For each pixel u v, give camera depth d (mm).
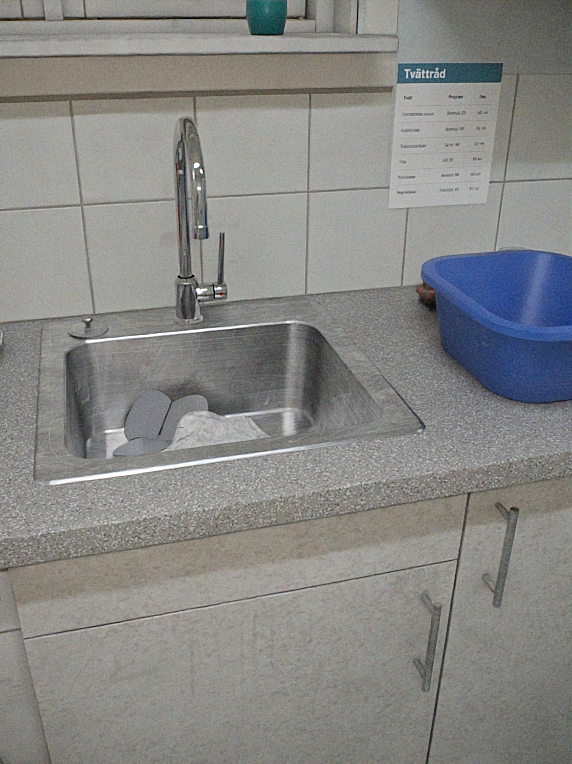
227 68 1210
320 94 1275
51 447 933
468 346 1107
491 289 1263
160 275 1343
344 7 1255
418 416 1014
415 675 1118
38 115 1173
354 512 939
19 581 853
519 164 1433
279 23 1148
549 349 987
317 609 999
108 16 1263
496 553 1044
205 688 1011
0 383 1096
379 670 1090
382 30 1247
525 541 1049
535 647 1167
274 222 1355
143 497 844
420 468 900
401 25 1261
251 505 841
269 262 1387
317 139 1308
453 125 1359
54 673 929
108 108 1195
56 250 1275
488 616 1101
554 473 947
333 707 1101
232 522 845
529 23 1317
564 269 1235
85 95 1179
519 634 1141
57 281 1299
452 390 1083
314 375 1318
